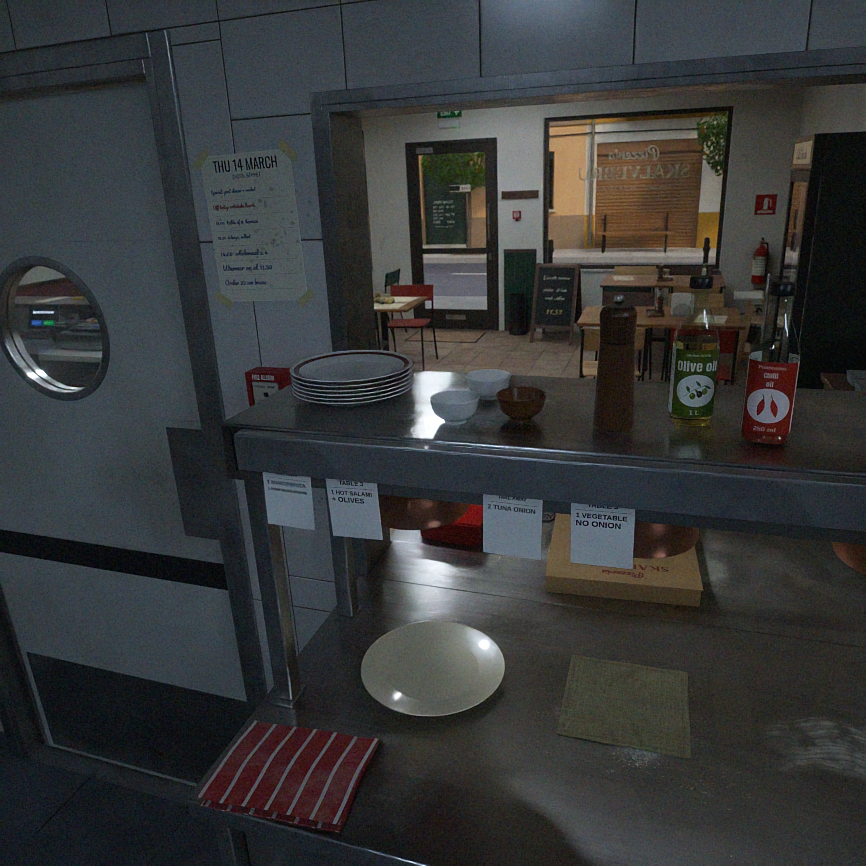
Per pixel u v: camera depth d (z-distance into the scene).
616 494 0.848
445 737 1.142
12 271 1.731
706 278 0.875
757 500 0.796
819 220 3.235
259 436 0.989
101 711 2.235
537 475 0.873
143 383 1.724
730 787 1.022
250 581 1.761
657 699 1.200
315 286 1.428
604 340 0.898
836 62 1.030
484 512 0.937
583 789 1.032
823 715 1.148
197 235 1.468
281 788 1.038
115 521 1.920
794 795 1.003
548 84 1.164
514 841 0.955
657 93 1.202
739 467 0.815
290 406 1.098
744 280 7.656
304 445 0.968
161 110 1.390
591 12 1.111
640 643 1.349
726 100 7.136
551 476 0.867
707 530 1.760
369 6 1.213
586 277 8.179
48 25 1.418
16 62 1.457
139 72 1.386
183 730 2.134
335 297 1.420
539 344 7.917
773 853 0.918
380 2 1.205
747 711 1.166
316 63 1.275
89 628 2.113
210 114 1.374
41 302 4.945
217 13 1.303
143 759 2.252
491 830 0.973
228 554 1.749
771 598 1.470
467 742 1.130
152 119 1.412
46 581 2.103
